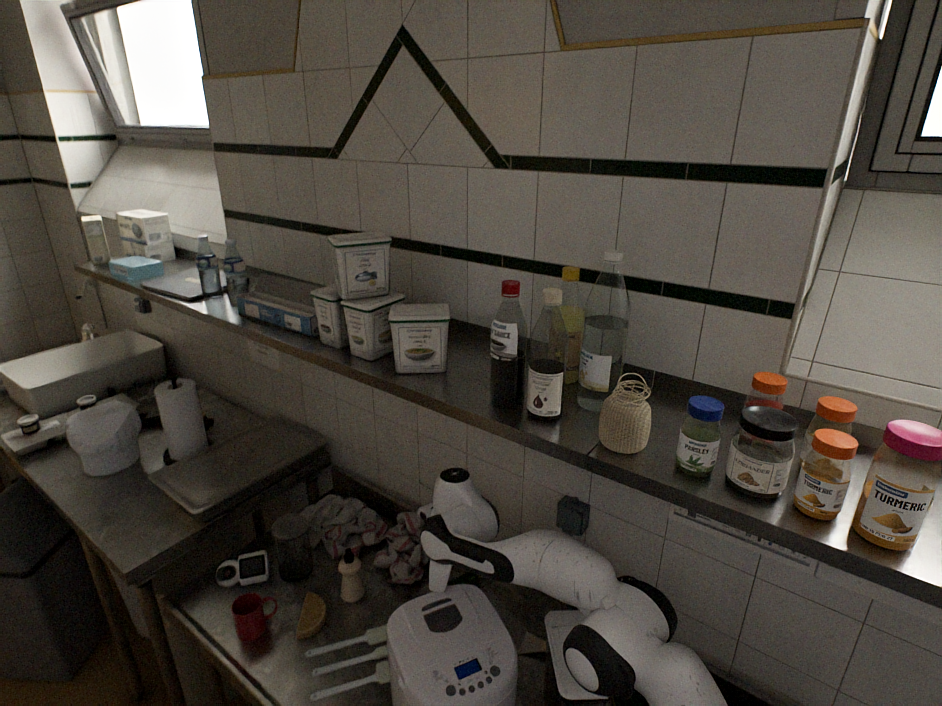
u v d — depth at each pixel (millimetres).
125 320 3057
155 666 2444
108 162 3078
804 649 1213
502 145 1289
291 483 2014
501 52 1220
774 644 1253
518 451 1554
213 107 1942
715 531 1252
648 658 861
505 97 1247
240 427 2319
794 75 916
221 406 2487
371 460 2011
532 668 1453
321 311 1435
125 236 2367
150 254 2306
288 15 1594
